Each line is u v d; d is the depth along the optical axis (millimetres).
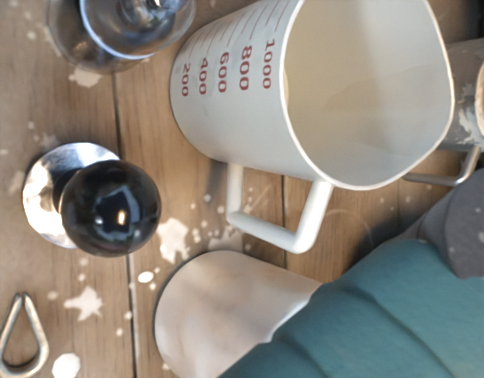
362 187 267
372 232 468
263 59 245
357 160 314
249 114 263
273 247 412
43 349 316
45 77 310
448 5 486
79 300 333
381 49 317
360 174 294
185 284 343
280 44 234
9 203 307
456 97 378
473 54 377
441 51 288
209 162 373
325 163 327
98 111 328
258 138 268
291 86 393
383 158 303
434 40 287
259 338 267
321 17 327
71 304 331
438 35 284
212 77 290
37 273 319
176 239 364
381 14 299
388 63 318
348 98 352
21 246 313
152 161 350
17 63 301
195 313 317
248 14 280
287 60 385
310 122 376
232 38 279
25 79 304
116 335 350
